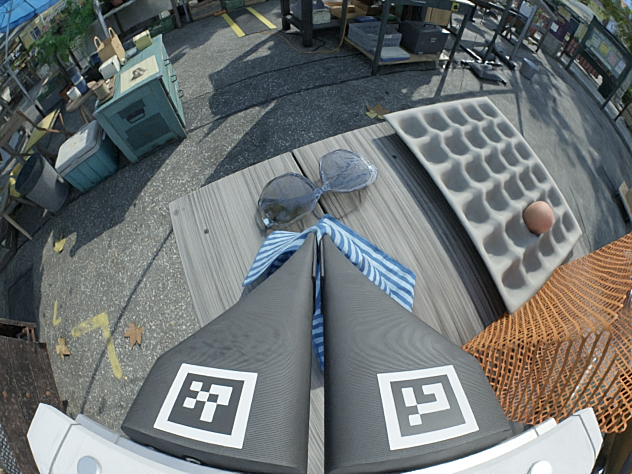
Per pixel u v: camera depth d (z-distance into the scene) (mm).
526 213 261
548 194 296
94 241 1192
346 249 157
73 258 1153
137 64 1049
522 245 258
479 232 259
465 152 312
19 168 1197
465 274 266
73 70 877
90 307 1056
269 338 62
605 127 1957
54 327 993
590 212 1280
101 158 1187
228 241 280
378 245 278
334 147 325
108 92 917
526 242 258
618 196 1297
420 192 302
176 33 2132
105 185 1329
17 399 304
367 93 1560
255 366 52
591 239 1192
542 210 234
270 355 56
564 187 1349
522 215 282
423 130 320
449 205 297
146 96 1032
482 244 258
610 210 1305
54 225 1237
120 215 1247
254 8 2280
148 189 1302
